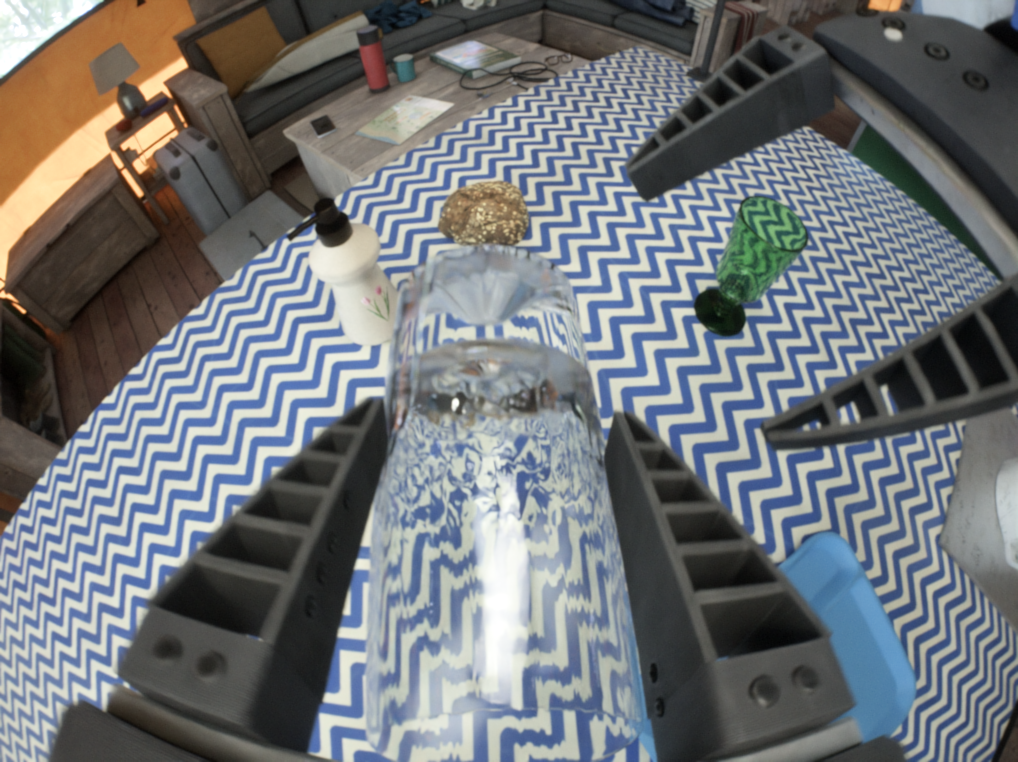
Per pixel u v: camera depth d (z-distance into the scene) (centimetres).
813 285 49.2
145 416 43.2
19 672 25.6
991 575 28.5
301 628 5.4
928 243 54.5
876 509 35.6
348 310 40.9
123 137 133.2
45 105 110.9
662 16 187.3
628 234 52.9
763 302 47.8
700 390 42.9
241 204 150.9
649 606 6.8
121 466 40.1
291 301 49.7
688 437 40.6
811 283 49.3
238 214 148.4
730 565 6.6
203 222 142.2
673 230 53.3
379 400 10.2
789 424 8.2
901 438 38.9
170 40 145.7
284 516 7.5
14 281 115.0
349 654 32.3
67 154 138.6
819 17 396.0
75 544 35.2
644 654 6.6
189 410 43.4
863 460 38.2
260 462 40.5
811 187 59.1
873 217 56.5
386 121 130.5
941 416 5.9
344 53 171.4
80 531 36.1
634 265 50.5
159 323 152.2
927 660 26.7
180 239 176.0
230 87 160.9
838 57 8.5
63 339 153.1
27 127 108.8
